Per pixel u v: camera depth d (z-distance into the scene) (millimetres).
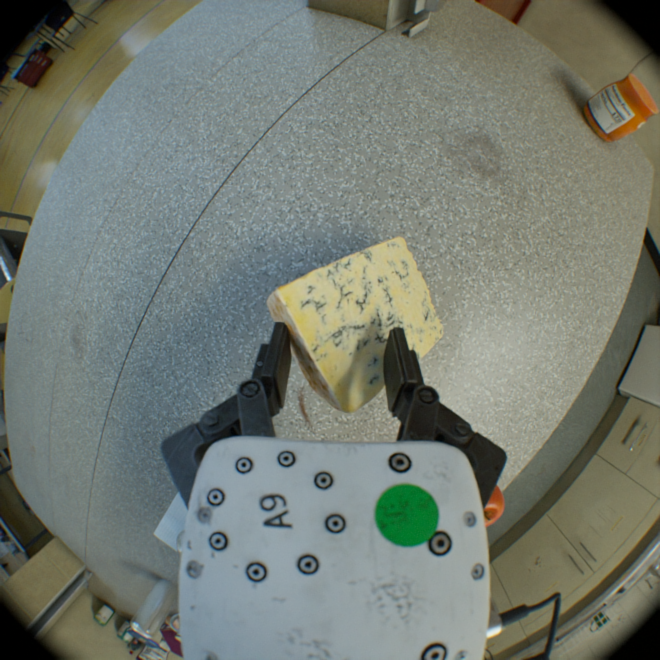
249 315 252
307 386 257
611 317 227
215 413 103
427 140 221
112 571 360
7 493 1214
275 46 210
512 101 203
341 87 217
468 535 58
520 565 936
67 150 238
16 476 365
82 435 293
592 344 233
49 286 267
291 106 225
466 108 211
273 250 244
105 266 256
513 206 223
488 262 233
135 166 239
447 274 237
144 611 231
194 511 62
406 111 217
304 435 264
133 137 234
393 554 55
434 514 64
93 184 244
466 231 231
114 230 250
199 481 71
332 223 238
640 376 912
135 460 287
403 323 173
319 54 211
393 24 190
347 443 87
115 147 236
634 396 918
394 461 79
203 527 59
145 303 258
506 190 221
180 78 220
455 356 246
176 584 331
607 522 648
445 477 74
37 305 273
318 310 136
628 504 595
